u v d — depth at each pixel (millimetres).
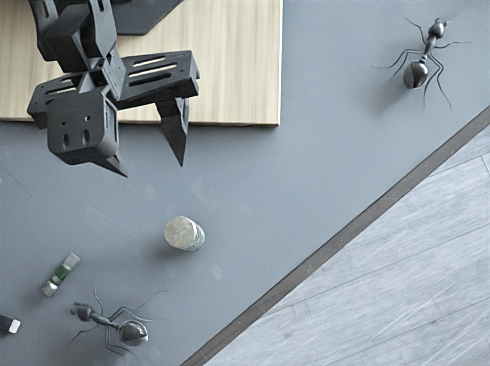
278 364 1582
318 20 800
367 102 785
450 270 1600
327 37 797
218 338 753
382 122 781
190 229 674
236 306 757
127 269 766
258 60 779
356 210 768
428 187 1629
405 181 770
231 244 767
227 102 773
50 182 783
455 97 782
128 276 765
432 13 797
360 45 794
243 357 1587
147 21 780
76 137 496
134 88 567
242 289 759
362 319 1591
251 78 776
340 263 1610
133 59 601
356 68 791
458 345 1576
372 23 798
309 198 771
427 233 1614
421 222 1618
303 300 1601
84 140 496
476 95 782
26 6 797
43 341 758
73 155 501
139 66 590
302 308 1598
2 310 764
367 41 795
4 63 788
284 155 779
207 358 750
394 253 1610
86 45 524
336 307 1596
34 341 759
